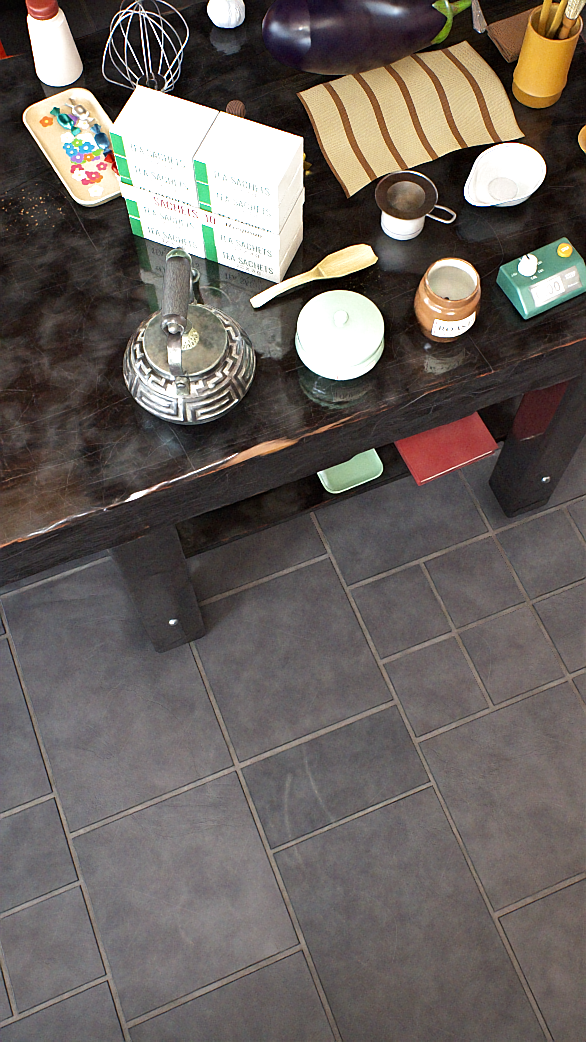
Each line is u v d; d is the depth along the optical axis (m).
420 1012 1.557
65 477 1.106
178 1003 1.565
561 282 1.182
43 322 1.188
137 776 1.700
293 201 1.136
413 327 1.187
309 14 1.211
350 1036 1.544
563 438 1.614
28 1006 1.560
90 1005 1.561
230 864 1.643
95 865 1.642
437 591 1.838
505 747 1.721
